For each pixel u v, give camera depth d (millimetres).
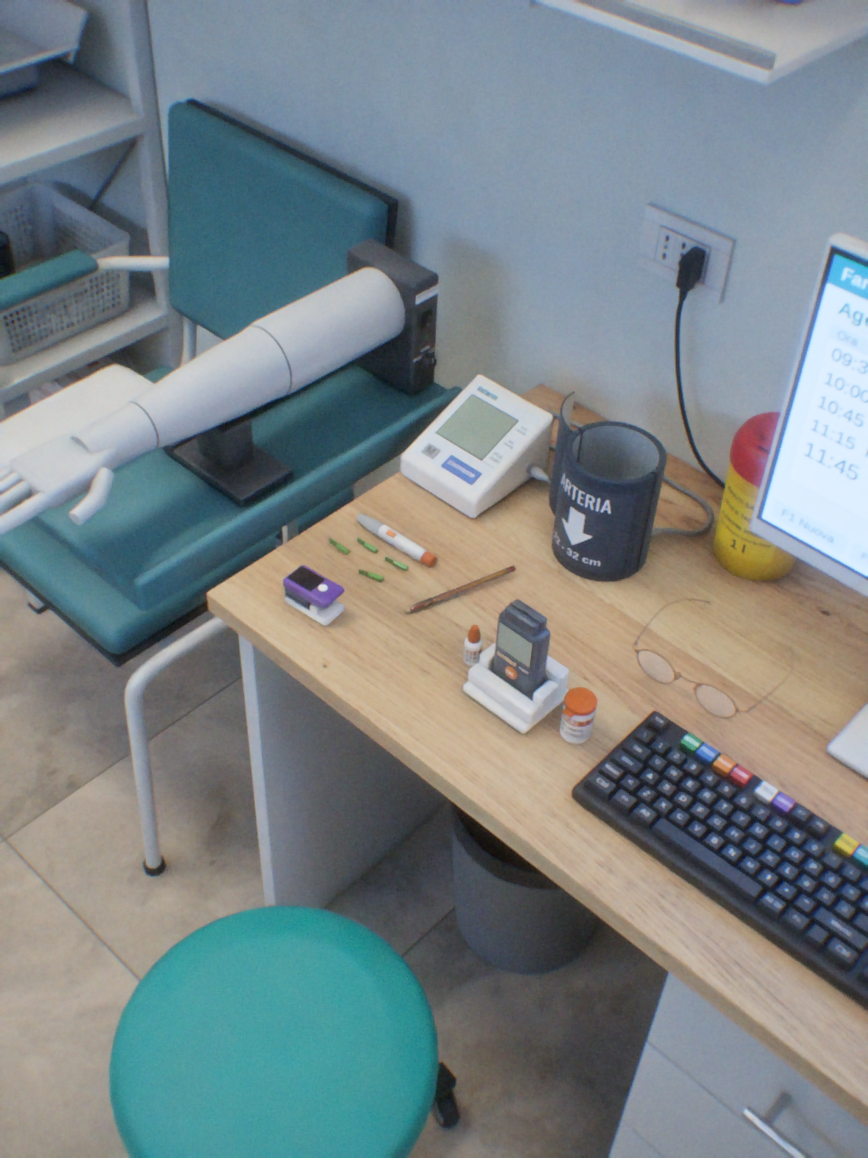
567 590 1435
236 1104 1251
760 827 1179
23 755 2170
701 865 1153
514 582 1441
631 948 1950
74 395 1929
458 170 1644
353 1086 1269
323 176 1724
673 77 1357
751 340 1454
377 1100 1260
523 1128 1744
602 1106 1771
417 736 1274
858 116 1236
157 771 2156
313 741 1686
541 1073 1802
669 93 1370
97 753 2179
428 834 2086
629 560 1433
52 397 1926
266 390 1444
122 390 1943
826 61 1231
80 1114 1734
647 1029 1856
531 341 1705
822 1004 1081
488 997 1882
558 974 1913
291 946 1377
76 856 2029
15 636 2368
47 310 2128
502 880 1720
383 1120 1250
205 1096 1255
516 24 1466
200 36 1874
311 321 1474
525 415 1541
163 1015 1315
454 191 1667
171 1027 1306
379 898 1996
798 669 1361
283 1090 1263
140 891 1988
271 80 1812
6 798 2105
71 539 1422
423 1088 1281
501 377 1783
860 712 1304
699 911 1142
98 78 2113
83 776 2143
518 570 1455
